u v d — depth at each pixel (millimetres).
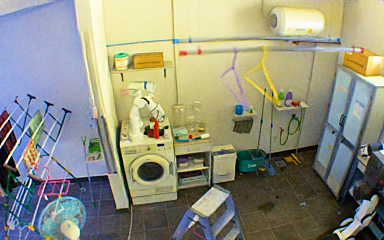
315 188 3550
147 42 2920
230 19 3019
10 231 2729
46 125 3177
